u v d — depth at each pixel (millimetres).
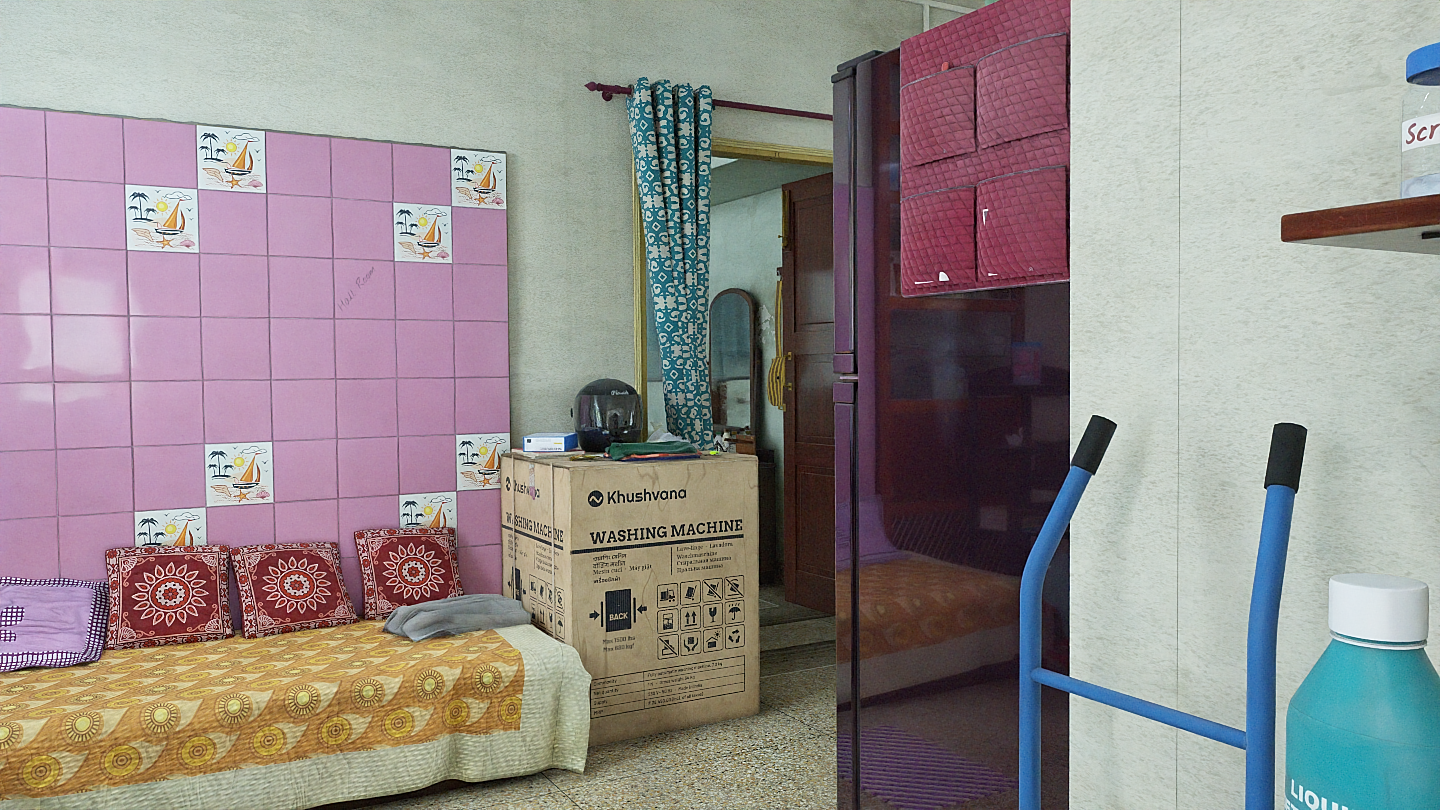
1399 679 608
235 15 3470
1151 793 1206
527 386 3983
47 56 3221
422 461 3772
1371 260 983
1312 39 1026
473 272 3844
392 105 3719
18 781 2482
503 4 3903
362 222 3652
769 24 4458
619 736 3436
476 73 3860
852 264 1994
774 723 3591
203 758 2675
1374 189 979
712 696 3600
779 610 5275
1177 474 1166
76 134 3238
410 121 3750
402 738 2918
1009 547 1660
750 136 4427
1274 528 924
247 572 3421
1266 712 896
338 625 3475
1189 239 1147
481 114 3873
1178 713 974
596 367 4117
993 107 1625
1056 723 1586
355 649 3177
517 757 3083
